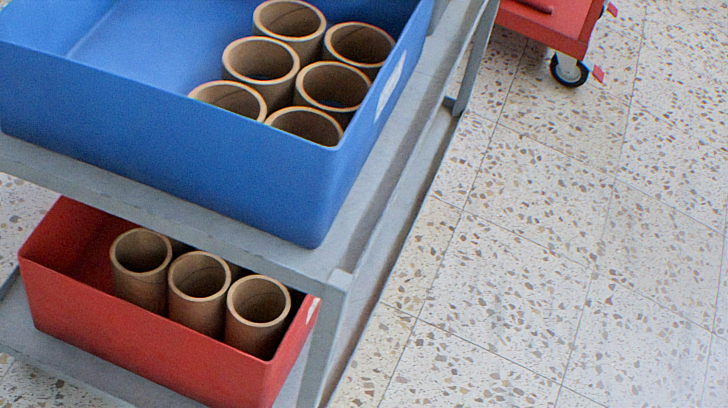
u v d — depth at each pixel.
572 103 1.918
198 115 0.845
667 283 1.681
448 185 1.785
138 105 0.873
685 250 1.723
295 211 0.899
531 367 1.590
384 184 0.988
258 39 1.011
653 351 1.606
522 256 1.704
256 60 1.042
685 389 1.567
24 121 0.983
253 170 0.877
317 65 0.990
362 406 1.556
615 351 1.606
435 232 1.728
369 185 0.987
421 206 1.548
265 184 0.886
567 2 1.854
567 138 1.862
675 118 1.916
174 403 1.404
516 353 1.603
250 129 0.828
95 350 1.420
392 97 0.987
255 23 1.026
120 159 0.963
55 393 1.572
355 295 1.492
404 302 1.653
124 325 1.305
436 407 1.554
